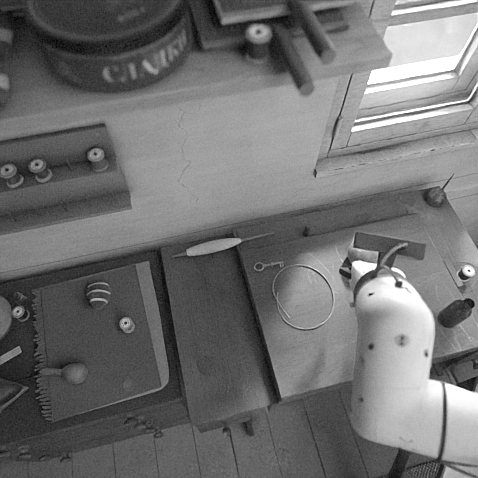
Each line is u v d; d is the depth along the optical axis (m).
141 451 1.567
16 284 1.152
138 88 0.498
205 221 1.159
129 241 1.153
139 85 0.495
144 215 1.064
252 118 0.861
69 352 1.042
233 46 0.536
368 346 0.595
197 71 0.521
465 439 0.559
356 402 0.624
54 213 0.913
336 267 1.090
